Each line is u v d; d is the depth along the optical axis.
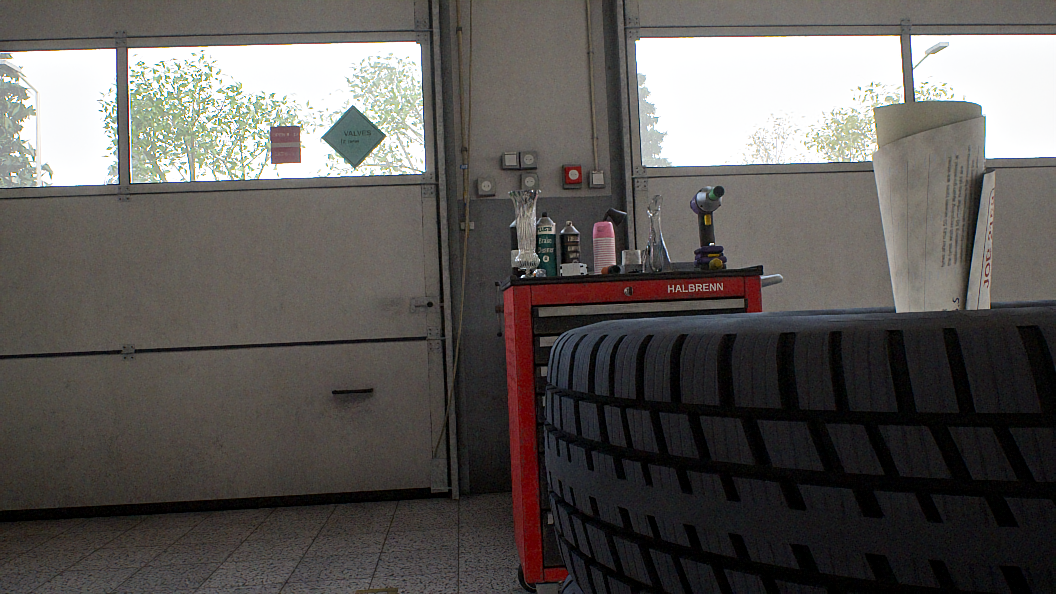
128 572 2.923
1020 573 0.364
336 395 3.919
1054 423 0.366
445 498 3.950
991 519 0.366
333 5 3.980
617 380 0.522
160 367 3.858
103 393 3.833
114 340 3.845
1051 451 0.359
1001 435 0.374
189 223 3.891
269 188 3.928
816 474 0.417
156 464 3.842
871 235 4.160
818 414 0.419
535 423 2.156
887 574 0.396
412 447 3.940
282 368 3.903
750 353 0.443
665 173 4.084
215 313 3.887
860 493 0.401
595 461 0.539
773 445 0.424
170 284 3.874
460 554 2.991
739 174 4.116
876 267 4.156
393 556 3.001
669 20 4.112
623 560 0.515
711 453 0.451
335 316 3.931
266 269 3.913
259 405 3.889
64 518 3.809
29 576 2.912
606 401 0.547
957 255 0.644
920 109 0.643
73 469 3.810
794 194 4.134
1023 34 4.269
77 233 3.847
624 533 0.523
